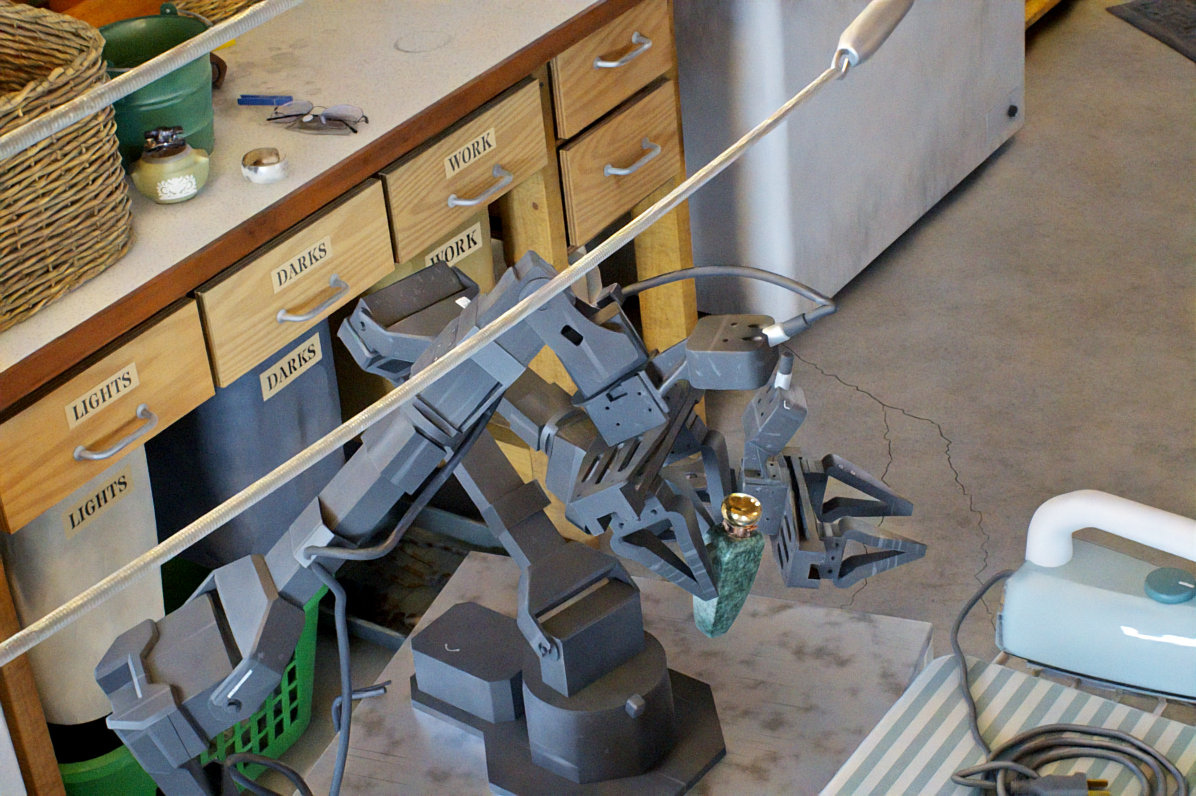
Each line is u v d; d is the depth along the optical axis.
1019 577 1.811
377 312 1.854
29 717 2.572
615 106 3.442
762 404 1.693
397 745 1.958
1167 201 4.380
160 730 1.317
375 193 2.852
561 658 1.843
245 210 2.664
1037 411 3.772
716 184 3.923
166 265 2.559
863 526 1.701
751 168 3.861
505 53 3.010
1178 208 4.351
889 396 3.856
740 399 3.893
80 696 2.721
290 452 2.907
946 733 1.741
